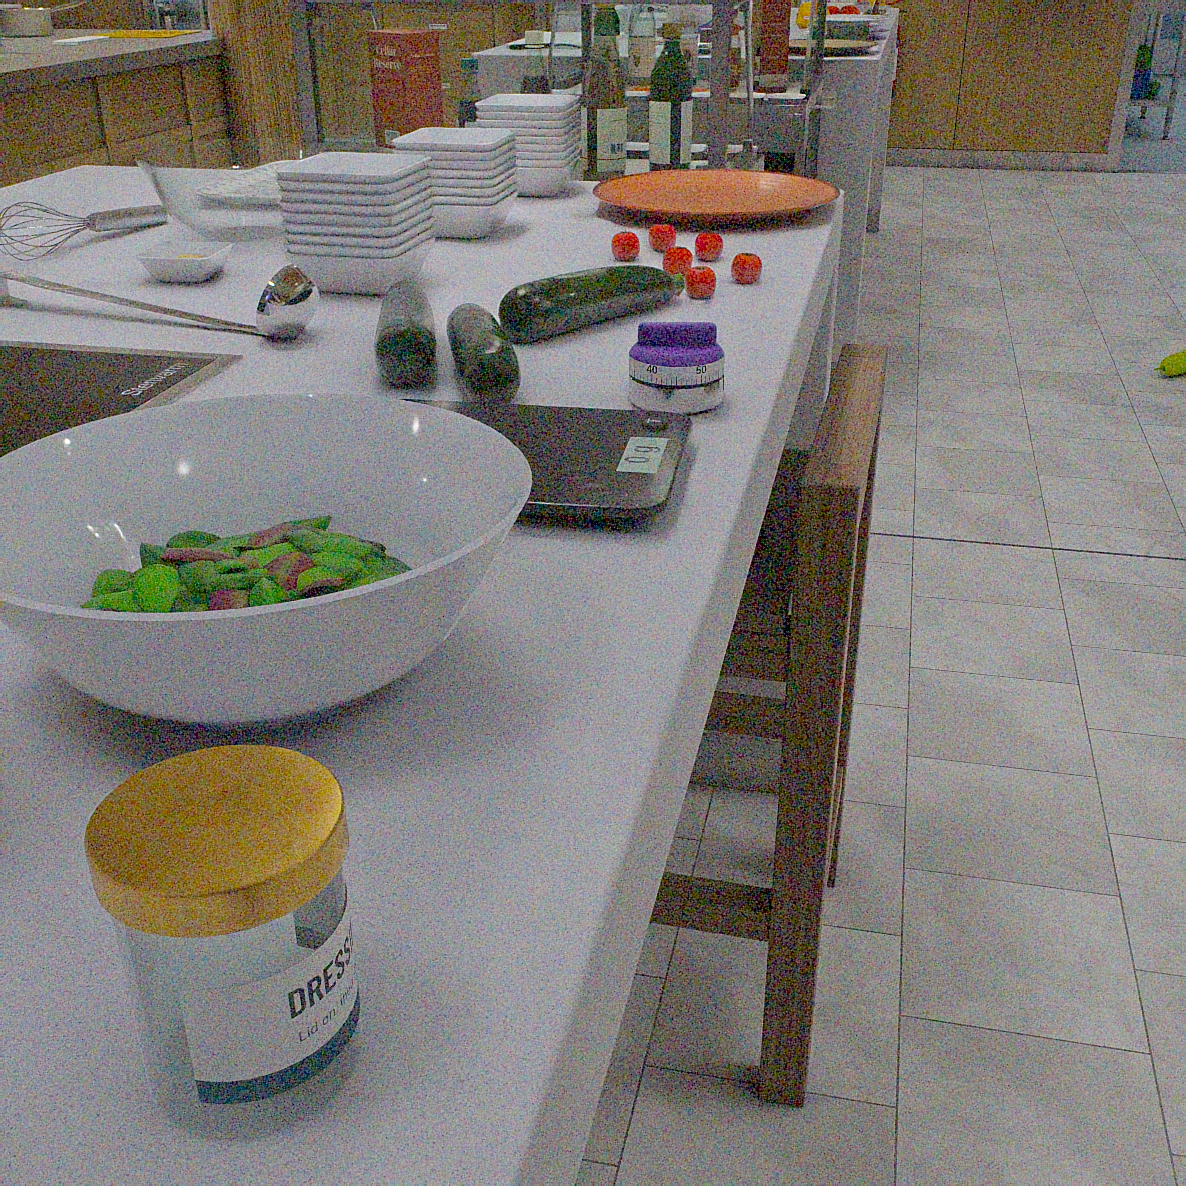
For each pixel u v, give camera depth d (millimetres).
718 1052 1608
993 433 3564
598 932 453
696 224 1527
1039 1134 1495
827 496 1188
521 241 1451
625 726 567
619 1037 1631
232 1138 375
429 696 590
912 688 2373
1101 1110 1525
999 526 3011
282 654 488
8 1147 372
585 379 1004
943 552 2888
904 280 5114
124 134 4113
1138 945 1771
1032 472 3307
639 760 543
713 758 2082
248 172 1771
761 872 1914
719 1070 1582
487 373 927
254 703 511
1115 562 2837
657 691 592
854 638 1696
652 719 571
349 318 1167
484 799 520
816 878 1379
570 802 518
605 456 807
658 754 552
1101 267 5285
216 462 670
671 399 917
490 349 933
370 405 673
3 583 555
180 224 1549
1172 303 4774
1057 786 2100
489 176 1414
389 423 668
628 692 592
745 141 2213
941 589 2727
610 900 469
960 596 2698
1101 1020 1650
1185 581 2752
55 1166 366
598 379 1004
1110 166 7297
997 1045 1615
